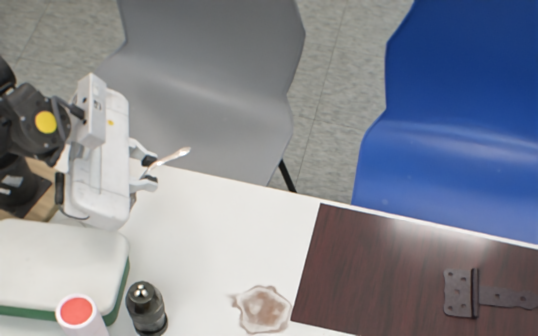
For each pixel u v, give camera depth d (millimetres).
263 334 1050
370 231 1135
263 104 1565
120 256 1016
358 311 1073
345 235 1129
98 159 936
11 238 1017
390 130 1556
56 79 2177
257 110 1568
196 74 1590
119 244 1024
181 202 1139
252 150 1530
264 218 1136
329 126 2165
